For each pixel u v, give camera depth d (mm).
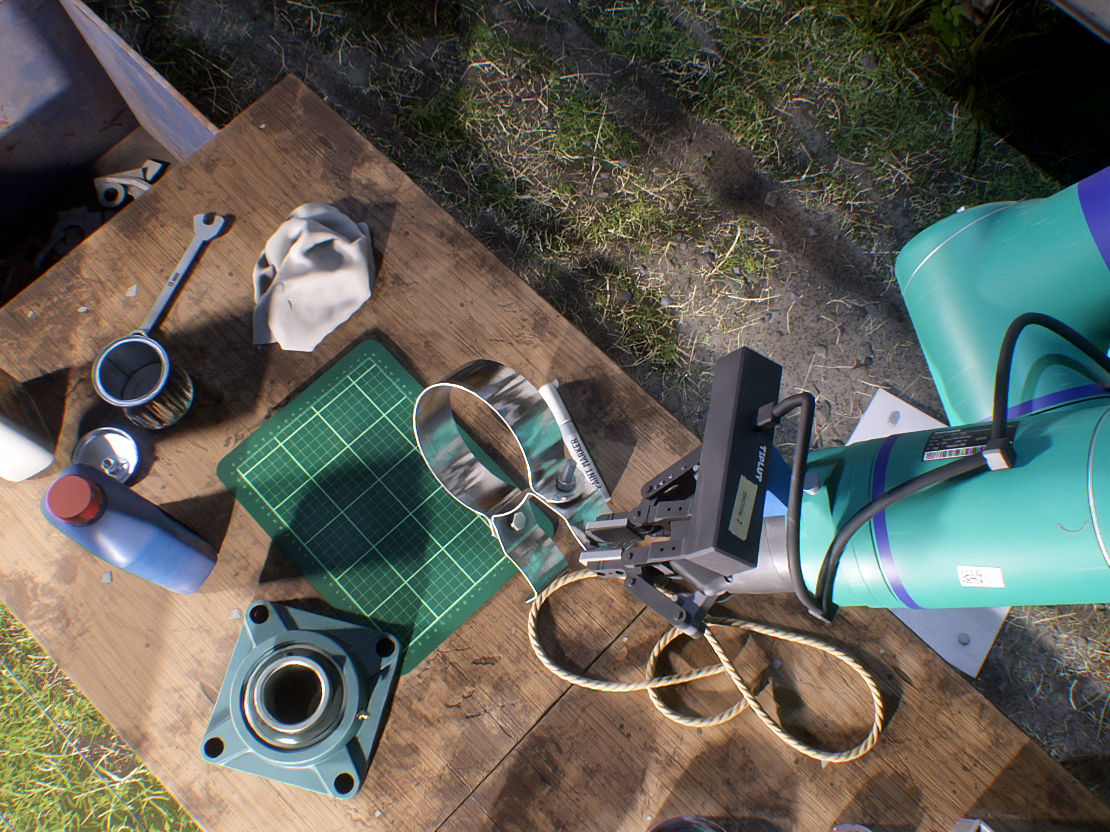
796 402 567
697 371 2093
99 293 1204
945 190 2219
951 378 698
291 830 1040
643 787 1056
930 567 574
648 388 2081
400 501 1135
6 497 1133
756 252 2171
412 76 2282
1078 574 535
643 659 1093
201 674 1082
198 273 1213
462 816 1046
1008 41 2230
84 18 1640
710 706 1080
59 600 1102
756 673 1090
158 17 2317
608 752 1065
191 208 1237
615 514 757
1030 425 563
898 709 1082
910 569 581
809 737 1072
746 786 1058
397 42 2307
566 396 1176
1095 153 2250
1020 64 2313
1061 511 529
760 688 1078
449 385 776
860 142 2250
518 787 1054
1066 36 2336
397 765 1059
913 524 574
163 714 1070
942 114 2273
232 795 1048
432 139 2238
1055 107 2282
